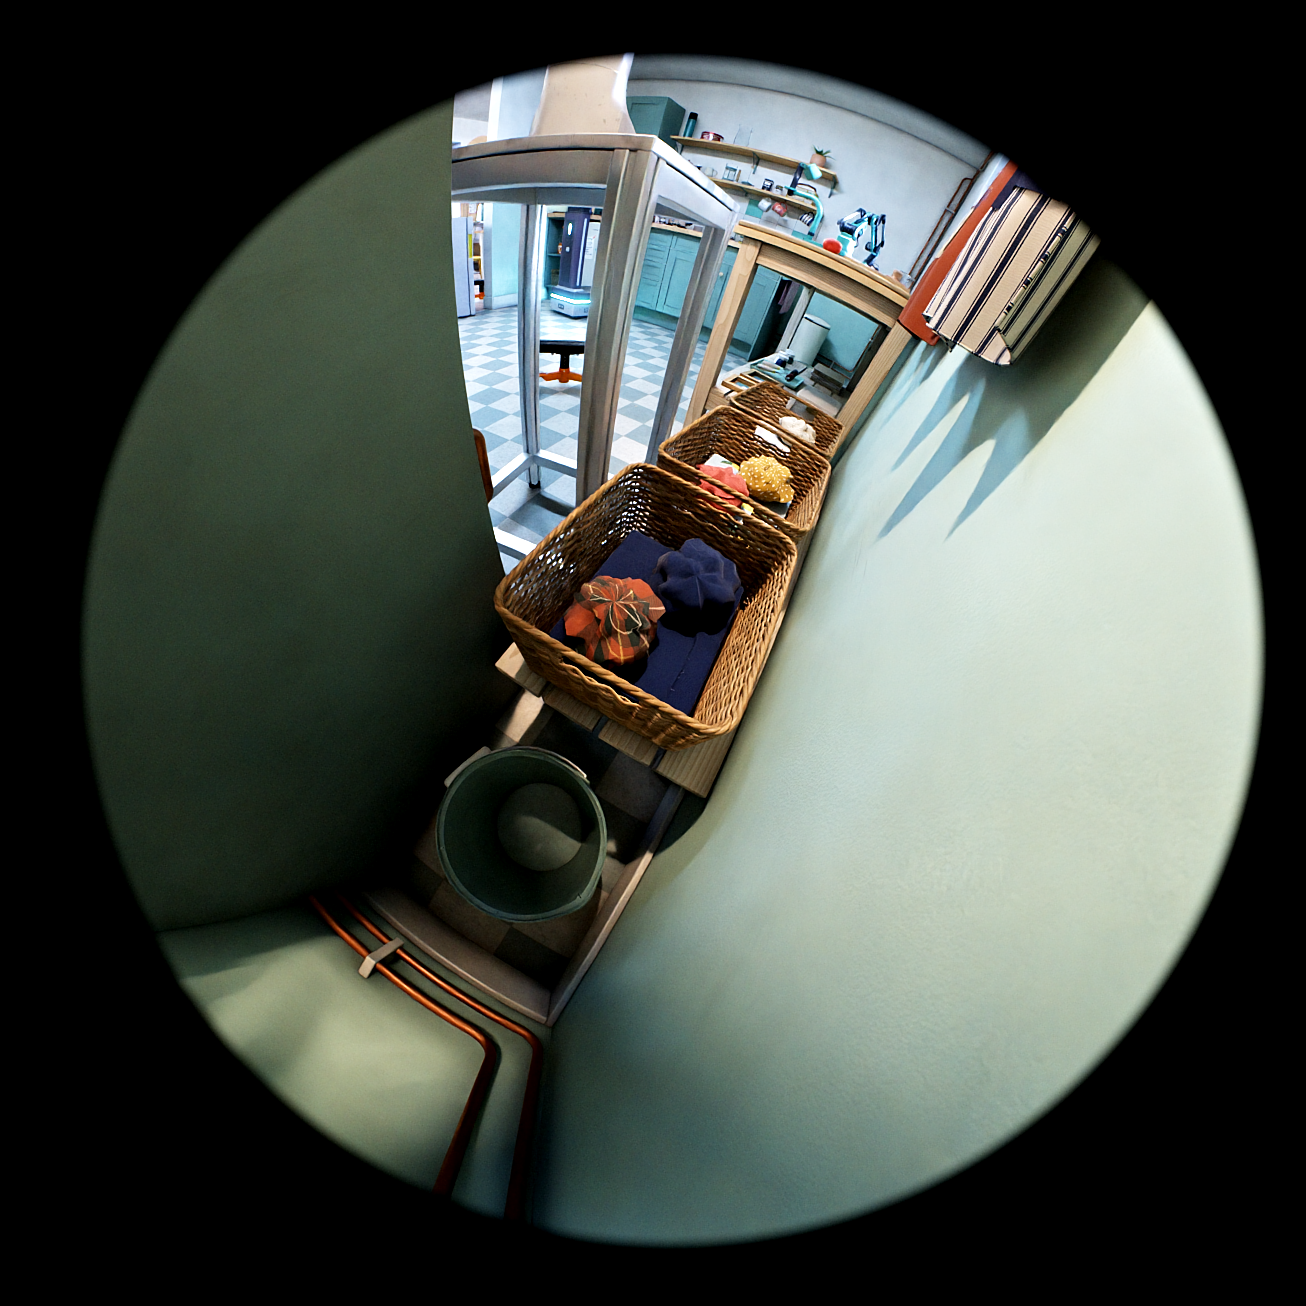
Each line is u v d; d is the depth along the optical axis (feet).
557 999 1.270
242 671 0.435
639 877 1.656
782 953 0.485
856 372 5.002
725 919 0.732
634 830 2.113
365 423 0.487
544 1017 1.163
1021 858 0.231
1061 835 0.198
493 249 4.885
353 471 0.529
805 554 2.360
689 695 1.443
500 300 6.384
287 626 0.532
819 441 2.911
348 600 0.696
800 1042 0.300
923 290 1.058
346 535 0.600
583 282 6.741
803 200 3.852
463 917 1.573
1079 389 0.300
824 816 0.665
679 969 0.729
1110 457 0.240
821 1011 0.321
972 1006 0.165
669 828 1.801
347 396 0.409
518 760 1.570
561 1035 0.986
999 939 0.194
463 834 1.434
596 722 1.483
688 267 5.717
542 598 1.380
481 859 1.497
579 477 1.591
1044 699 0.301
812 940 0.449
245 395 0.221
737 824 1.055
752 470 2.058
